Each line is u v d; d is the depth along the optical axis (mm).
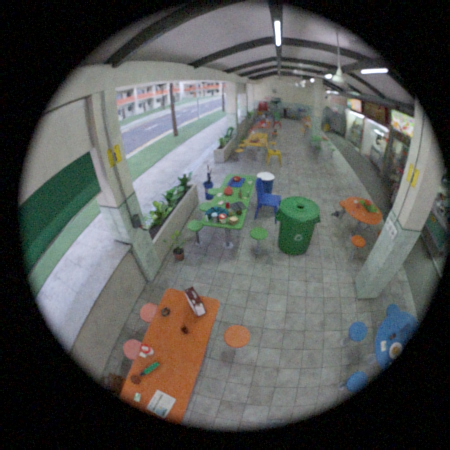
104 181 1950
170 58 2482
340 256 3365
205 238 3923
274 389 1625
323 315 2457
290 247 3391
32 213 981
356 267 3102
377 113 5782
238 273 3226
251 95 12089
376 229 3888
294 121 14360
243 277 3156
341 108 11035
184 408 990
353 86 6498
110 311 2061
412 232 1644
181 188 4045
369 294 2450
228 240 3635
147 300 2751
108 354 1800
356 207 3345
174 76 2762
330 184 5640
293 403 1398
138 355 1409
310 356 1957
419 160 1292
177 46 2043
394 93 3459
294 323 2423
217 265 3373
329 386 1496
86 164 1650
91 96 1318
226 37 2295
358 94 6757
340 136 11269
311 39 2378
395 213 1878
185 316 1856
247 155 7547
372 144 7307
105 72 1339
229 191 3671
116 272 2271
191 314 1880
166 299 2017
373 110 6084
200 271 3269
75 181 1530
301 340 2186
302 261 3358
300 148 8399
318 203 4809
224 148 6786
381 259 2097
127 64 1611
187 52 2510
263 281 3074
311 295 2777
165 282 3063
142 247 2754
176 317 1839
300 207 3554
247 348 2168
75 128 1328
